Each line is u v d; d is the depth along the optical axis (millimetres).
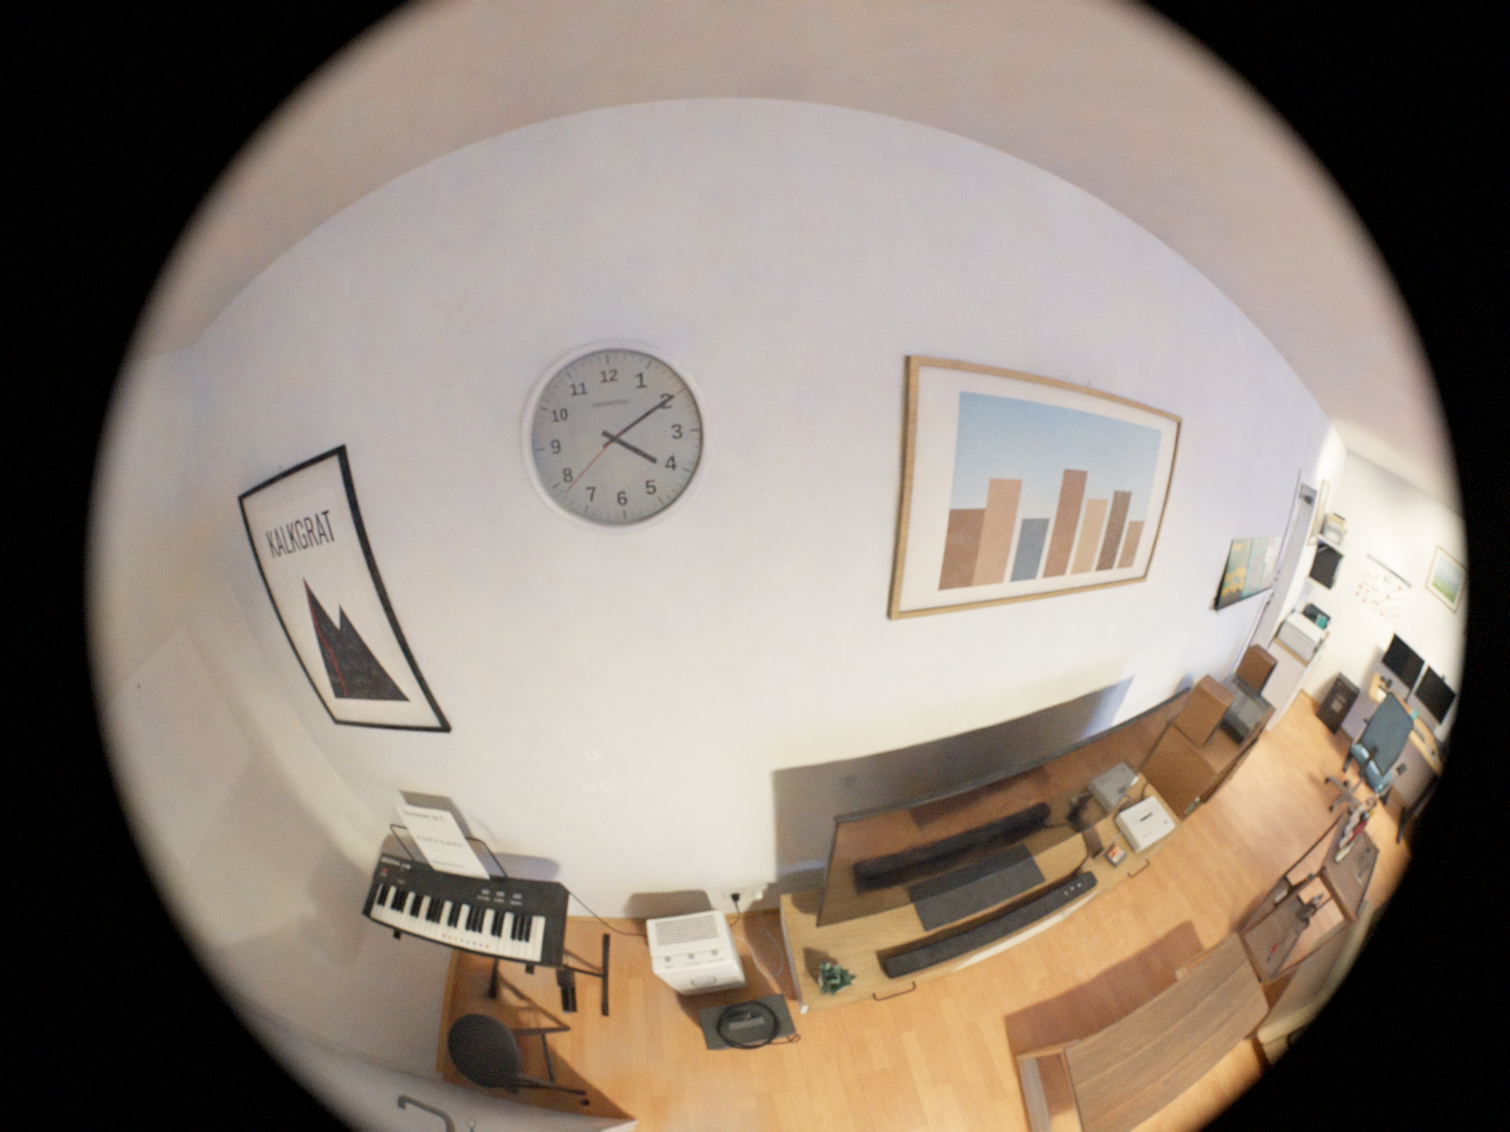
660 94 320
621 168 396
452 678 738
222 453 345
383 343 427
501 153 325
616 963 1204
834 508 714
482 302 453
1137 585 963
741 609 774
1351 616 1231
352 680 678
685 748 917
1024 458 713
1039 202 475
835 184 457
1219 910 833
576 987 1063
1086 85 155
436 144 247
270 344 313
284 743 612
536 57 159
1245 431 790
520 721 815
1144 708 1344
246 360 292
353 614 613
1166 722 904
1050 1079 536
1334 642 1445
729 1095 712
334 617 603
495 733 821
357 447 491
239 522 434
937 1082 688
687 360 567
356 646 645
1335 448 1022
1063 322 600
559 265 458
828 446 663
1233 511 940
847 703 930
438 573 635
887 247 519
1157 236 484
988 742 1126
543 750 863
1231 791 1423
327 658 638
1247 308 533
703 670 823
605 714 838
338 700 693
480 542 629
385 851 926
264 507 447
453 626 687
